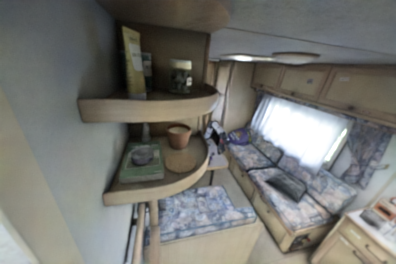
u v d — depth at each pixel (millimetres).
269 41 632
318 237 1564
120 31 417
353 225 1134
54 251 159
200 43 478
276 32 475
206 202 1550
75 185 206
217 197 1622
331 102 1408
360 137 1354
